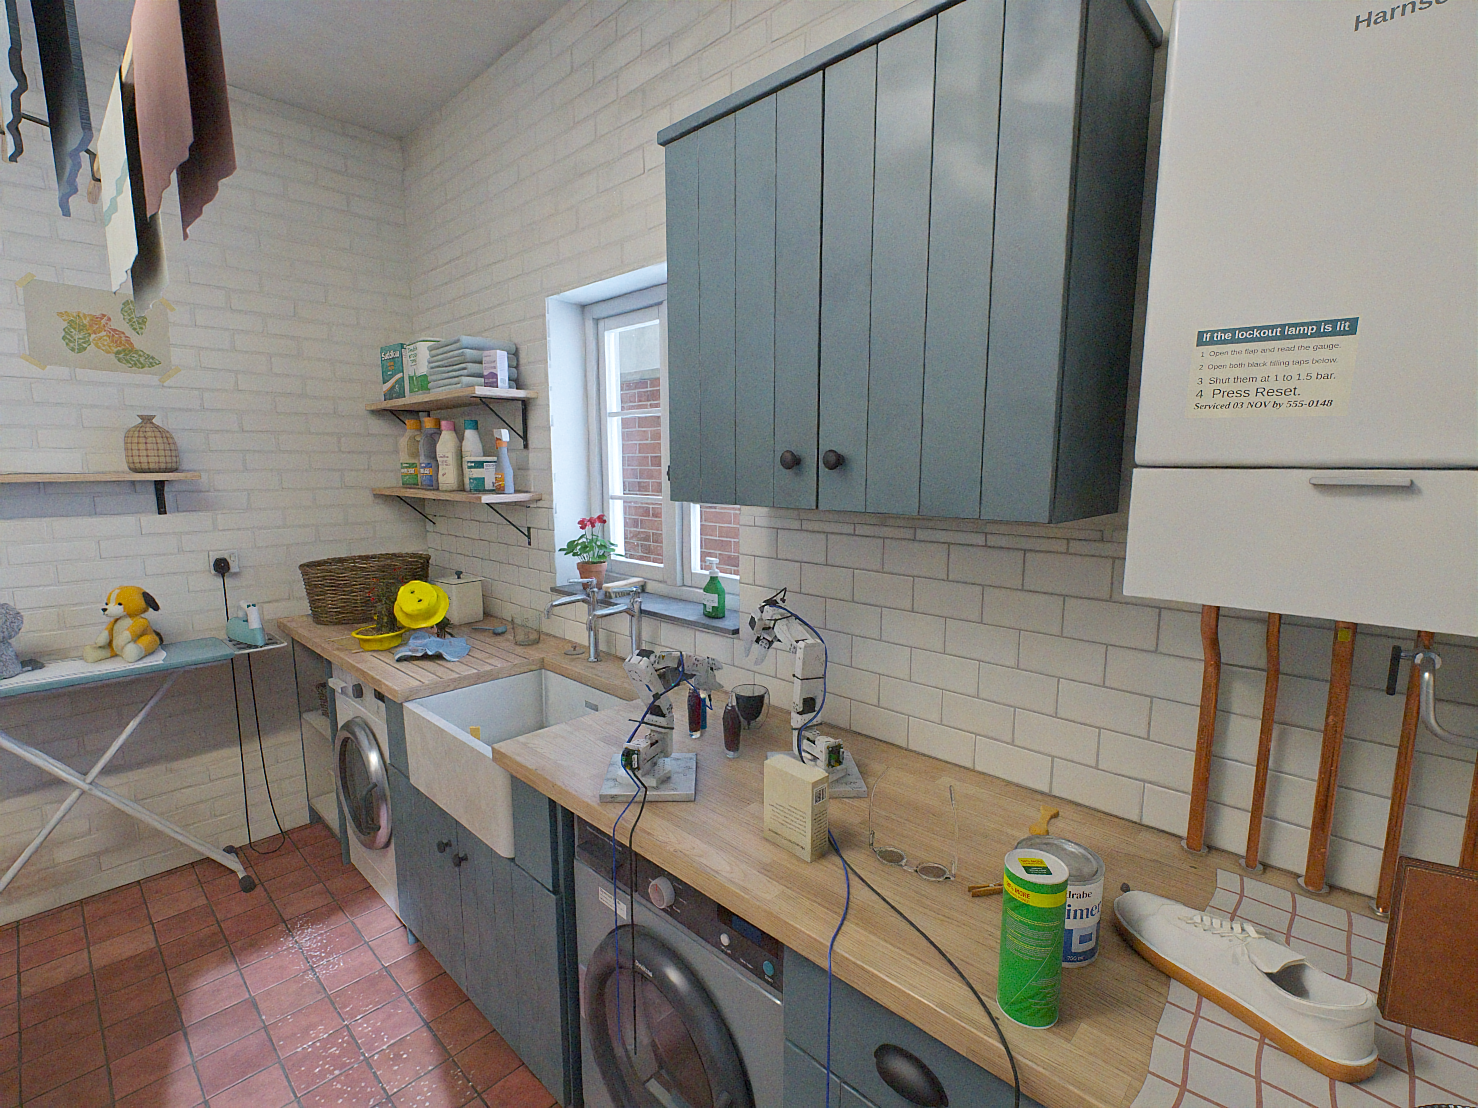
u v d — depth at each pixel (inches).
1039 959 29.71
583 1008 56.74
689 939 47.86
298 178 106.00
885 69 40.99
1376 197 27.81
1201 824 43.36
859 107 42.43
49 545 90.39
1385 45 27.18
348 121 109.56
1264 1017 29.60
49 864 93.52
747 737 62.14
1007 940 30.56
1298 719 40.59
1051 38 34.65
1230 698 42.80
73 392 90.56
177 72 33.63
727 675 74.09
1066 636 49.28
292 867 103.69
